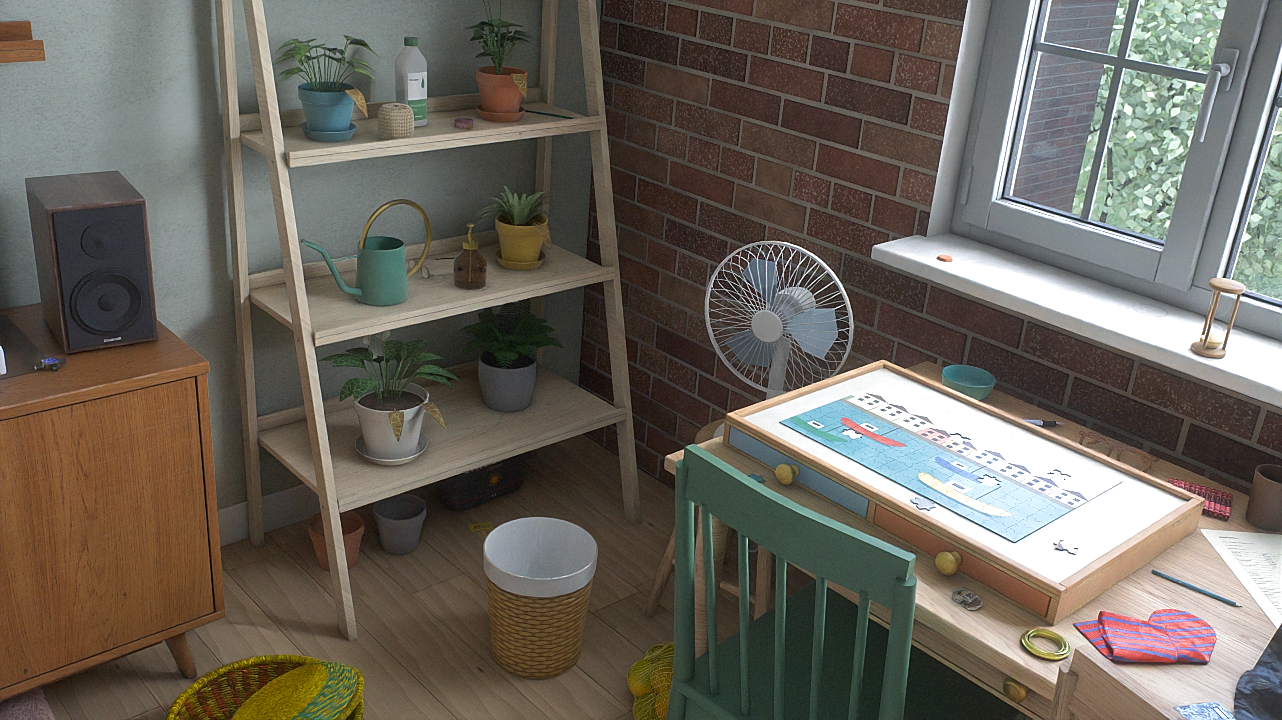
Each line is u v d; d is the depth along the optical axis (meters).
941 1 2.378
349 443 2.824
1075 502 1.805
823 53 2.625
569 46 3.111
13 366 2.118
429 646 2.628
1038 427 2.022
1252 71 2.042
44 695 2.324
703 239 3.034
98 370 2.131
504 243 2.933
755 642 1.980
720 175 2.948
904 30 2.457
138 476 2.191
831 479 1.837
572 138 3.224
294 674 2.318
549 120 2.872
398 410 2.722
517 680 2.545
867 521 1.798
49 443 2.059
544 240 2.870
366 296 2.660
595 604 2.816
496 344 2.922
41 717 2.262
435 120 2.785
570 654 2.564
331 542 2.580
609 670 2.598
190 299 2.654
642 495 3.298
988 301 2.448
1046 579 1.591
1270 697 1.449
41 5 2.252
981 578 1.661
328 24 2.647
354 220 2.863
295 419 2.899
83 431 2.092
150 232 2.542
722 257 2.997
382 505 2.981
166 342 2.262
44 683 2.252
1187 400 2.175
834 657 1.958
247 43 2.540
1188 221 2.156
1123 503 1.818
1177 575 1.730
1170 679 1.504
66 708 2.368
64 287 2.123
